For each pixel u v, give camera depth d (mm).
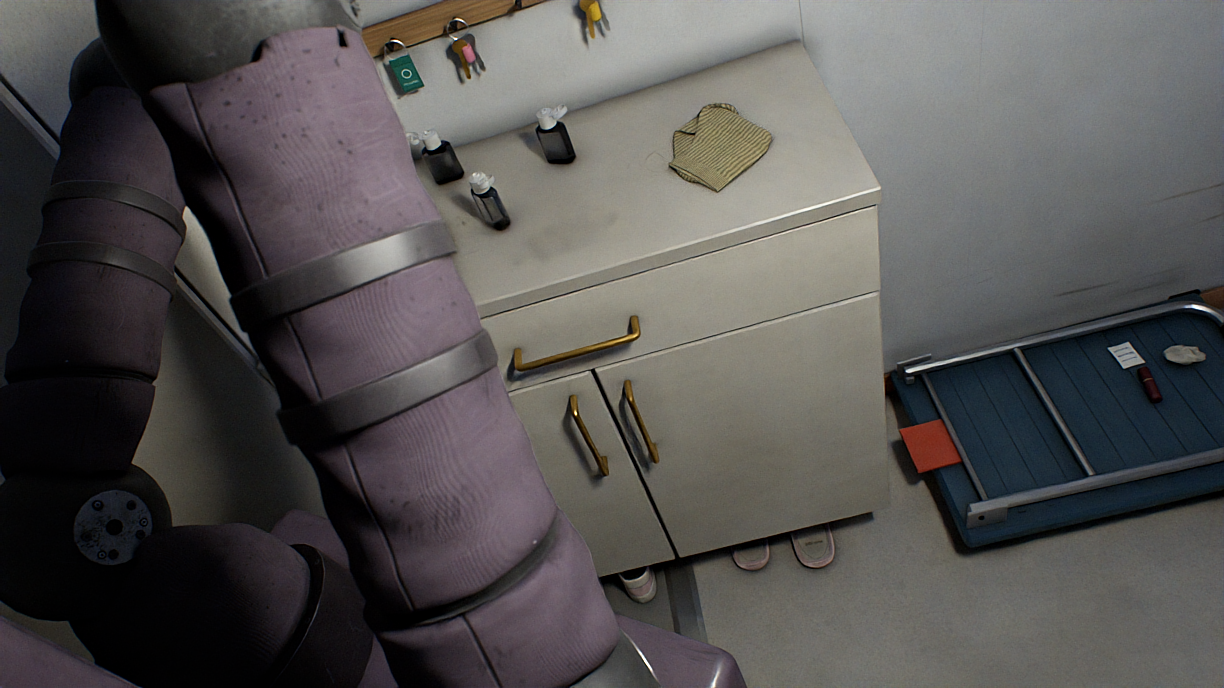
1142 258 1656
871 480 1463
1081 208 1541
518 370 1104
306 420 340
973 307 1705
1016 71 1316
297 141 318
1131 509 1461
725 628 1639
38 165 852
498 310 1066
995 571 1569
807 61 1190
